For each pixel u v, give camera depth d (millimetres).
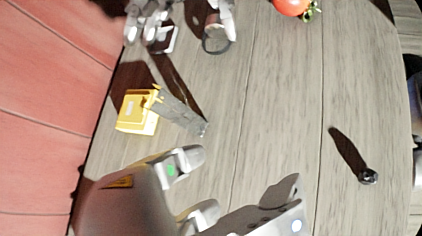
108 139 464
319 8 350
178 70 443
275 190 106
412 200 791
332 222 245
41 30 378
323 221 250
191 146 188
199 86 405
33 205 379
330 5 343
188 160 178
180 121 299
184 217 167
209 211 184
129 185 87
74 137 463
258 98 344
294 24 361
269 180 296
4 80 326
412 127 355
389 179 232
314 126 294
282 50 355
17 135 353
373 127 259
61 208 434
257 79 357
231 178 320
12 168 344
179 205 341
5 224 322
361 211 235
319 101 302
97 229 66
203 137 364
